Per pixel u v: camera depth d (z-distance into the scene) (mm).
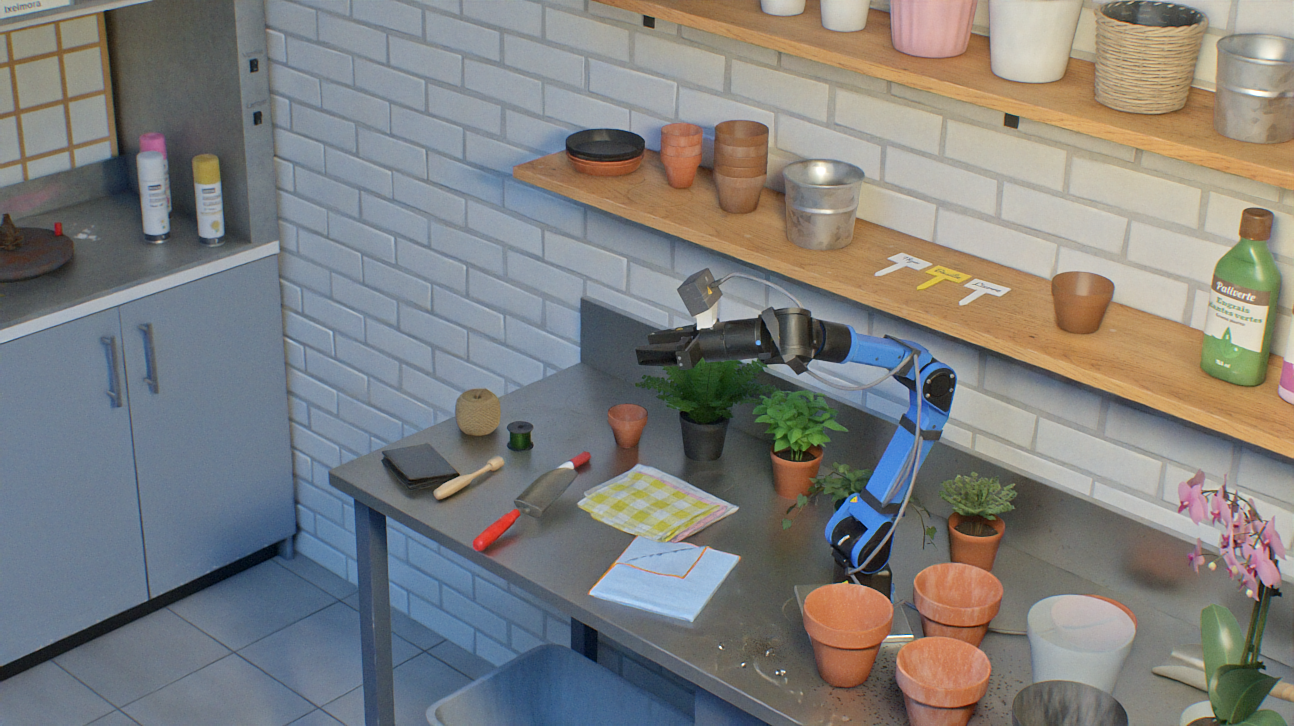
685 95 3423
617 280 3692
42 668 4330
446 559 4370
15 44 4299
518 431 3454
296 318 4478
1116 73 2607
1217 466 2913
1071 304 2801
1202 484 2562
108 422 4201
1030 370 3097
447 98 3873
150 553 4402
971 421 3208
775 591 3064
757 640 2939
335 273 4323
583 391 3688
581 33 3556
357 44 4015
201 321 4303
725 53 3334
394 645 4442
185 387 4328
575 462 3403
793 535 3222
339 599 4612
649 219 3226
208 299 4299
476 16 3738
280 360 4511
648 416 3600
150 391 4259
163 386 4281
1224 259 2648
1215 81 2721
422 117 3943
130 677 4305
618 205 3267
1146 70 2587
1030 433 3133
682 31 3382
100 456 4213
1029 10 2675
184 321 4268
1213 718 2634
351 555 4632
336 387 4459
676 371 3442
